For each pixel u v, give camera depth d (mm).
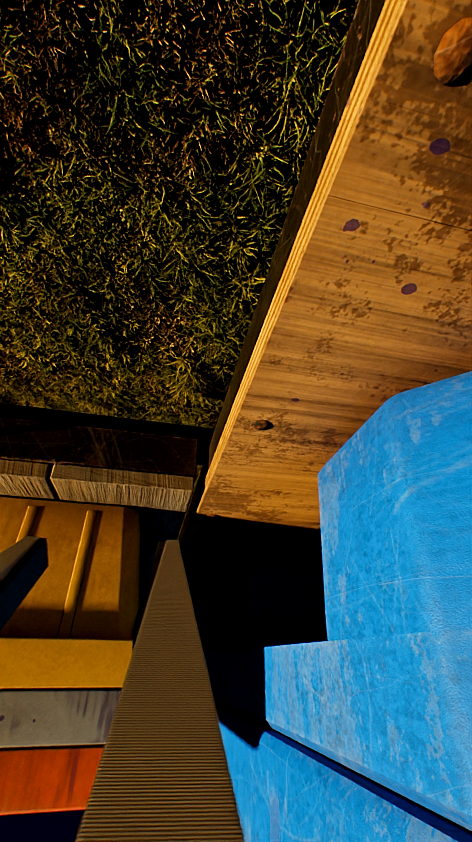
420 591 191
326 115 177
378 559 230
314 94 572
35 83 576
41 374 1166
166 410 1334
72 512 449
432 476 212
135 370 1151
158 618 71
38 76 568
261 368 250
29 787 305
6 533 419
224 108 604
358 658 236
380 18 124
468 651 169
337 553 282
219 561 742
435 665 175
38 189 710
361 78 134
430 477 212
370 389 269
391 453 234
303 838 259
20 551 93
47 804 302
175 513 498
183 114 611
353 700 236
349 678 243
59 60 553
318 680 284
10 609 84
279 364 246
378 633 219
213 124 615
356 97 136
